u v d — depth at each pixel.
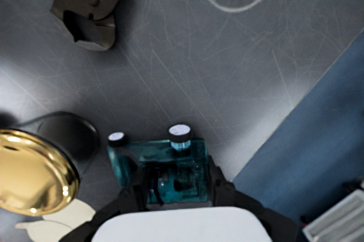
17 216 0.247
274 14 0.131
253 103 0.163
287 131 1.122
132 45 0.143
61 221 0.248
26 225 0.251
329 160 1.216
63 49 0.146
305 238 1.621
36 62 0.151
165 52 0.145
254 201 0.120
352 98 1.014
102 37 0.131
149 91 0.160
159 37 0.140
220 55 0.145
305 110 1.055
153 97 0.163
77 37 0.133
